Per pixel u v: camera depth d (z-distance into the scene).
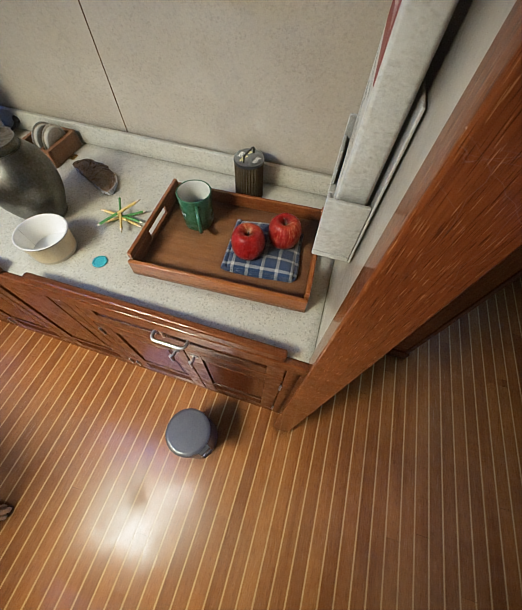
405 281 0.235
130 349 1.081
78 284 0.632
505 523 1.151
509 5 0.141
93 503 1.156
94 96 0.772
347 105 0.610
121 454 1.247
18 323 1.368
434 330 1.205
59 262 0.658
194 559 1.076
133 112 0.777
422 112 0.236
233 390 1.144
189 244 0.688
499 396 1.408
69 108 0.829
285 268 0.633
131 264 0.617
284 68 0.588
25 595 1.017
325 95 0.606
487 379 1.450
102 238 0.702
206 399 1.372
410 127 0.253
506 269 0.837
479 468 1.248
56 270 0.650
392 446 1.285
